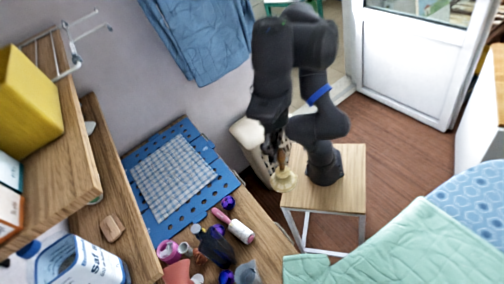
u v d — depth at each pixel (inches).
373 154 85.28
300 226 76.79
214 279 39.80
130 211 30.99
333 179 49.54
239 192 48.34
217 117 74.26
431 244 34.87
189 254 42.32
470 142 63.37
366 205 75.60
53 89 26.27
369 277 34.34
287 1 99.81
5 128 19.44
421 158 80.14
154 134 66.12
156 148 61.44
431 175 76.10
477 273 31.77
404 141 85.29
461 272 32.22
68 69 31.76
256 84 22.73
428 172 76.88
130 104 58.98
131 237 28.70
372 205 75.15
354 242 70.28
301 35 22.61
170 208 49.62
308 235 74.58
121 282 24.20
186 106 67.07
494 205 35.97
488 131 51.80
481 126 56.82
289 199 50.38
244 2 53.99
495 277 31.12
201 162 54.87
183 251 43.08
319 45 22.19
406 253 34.97
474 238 34.02
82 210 33.10
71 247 23.00
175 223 47.36
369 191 77.95
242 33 56.96
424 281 32.60
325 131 40.03
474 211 36.14
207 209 47.47
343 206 46.80
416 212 37.58
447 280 32.09
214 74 58.11
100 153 39.42
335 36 22.60
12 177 18.56
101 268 22.38
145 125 63.55
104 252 24.25
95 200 32.50
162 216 48.94
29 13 42.51
